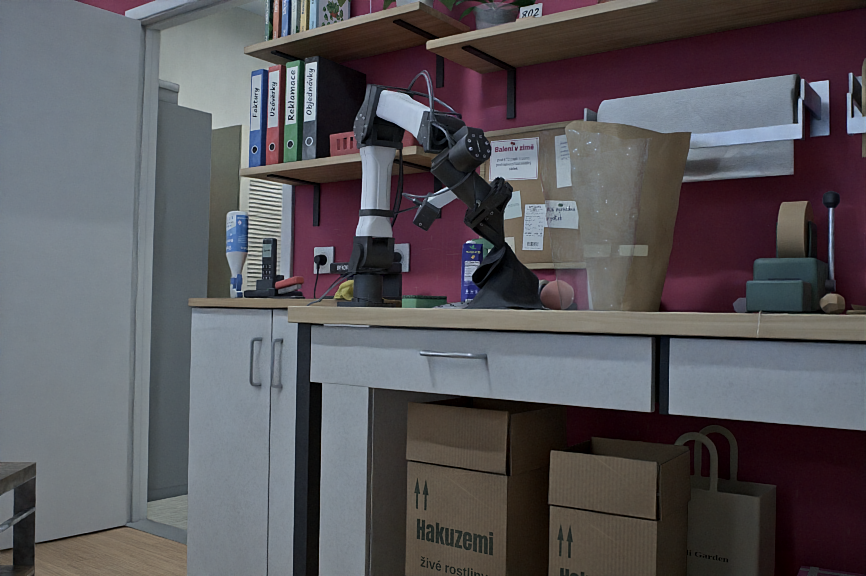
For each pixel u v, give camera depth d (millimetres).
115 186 3184
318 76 2351
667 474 1439
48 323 2972
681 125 1798
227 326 2281
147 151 3335
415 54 2439
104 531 3141
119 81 3195
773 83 1696
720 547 1659
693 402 1232
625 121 1876
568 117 2133
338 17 2509
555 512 1503
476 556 1660
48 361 2971
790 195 1801
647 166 1556
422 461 1740
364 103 1710
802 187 1787
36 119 2935
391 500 2038
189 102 5125
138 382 3301
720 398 1208
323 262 2600
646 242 1578
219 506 2278
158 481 3682
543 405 1861
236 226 2335
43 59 2953
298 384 1729
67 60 3026
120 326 3200
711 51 1915
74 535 3072
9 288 2860
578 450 1624
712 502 1673
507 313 1410
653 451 1611
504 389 1428
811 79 1781
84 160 3082
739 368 1194
